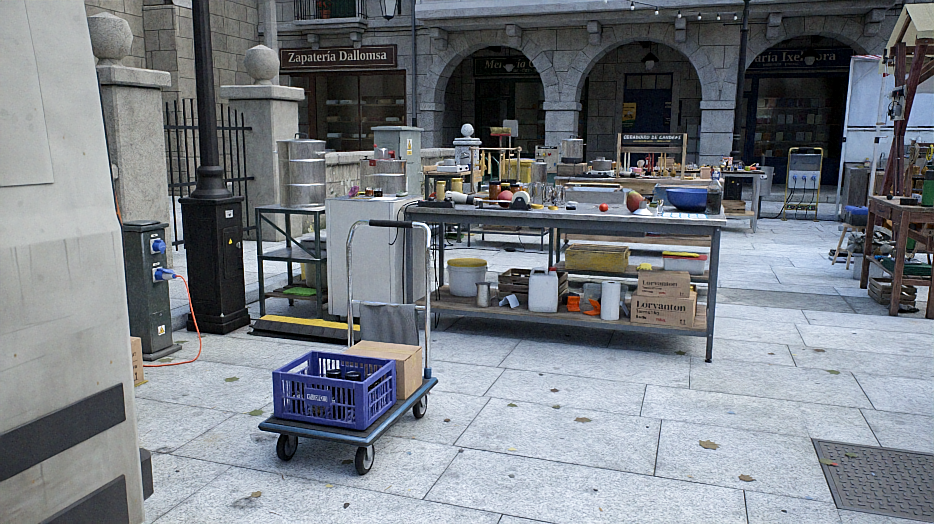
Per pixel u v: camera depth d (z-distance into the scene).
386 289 4.669
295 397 2.729
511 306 4.541
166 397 3.496
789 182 11.139
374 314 3.310
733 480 2.692
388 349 3.091
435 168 8.978
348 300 3.317
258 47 7.767
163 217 6.184
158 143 6.071
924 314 5.266
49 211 1.514
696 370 3.961
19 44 1.448
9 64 1.425
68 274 1.555
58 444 1.551
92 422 1.637
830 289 6.113
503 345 4.405
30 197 1.472
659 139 7.408
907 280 5.145
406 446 2.965
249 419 3.233
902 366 4.058
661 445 2.994
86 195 1.606
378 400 2.757
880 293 5.570
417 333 3.259
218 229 4.497
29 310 1.468
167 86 6.059
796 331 4.777
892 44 7.258
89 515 1.644
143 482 1.841
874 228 6.531
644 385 3.715
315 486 2.623
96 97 1.634
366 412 2.654
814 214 11.283
